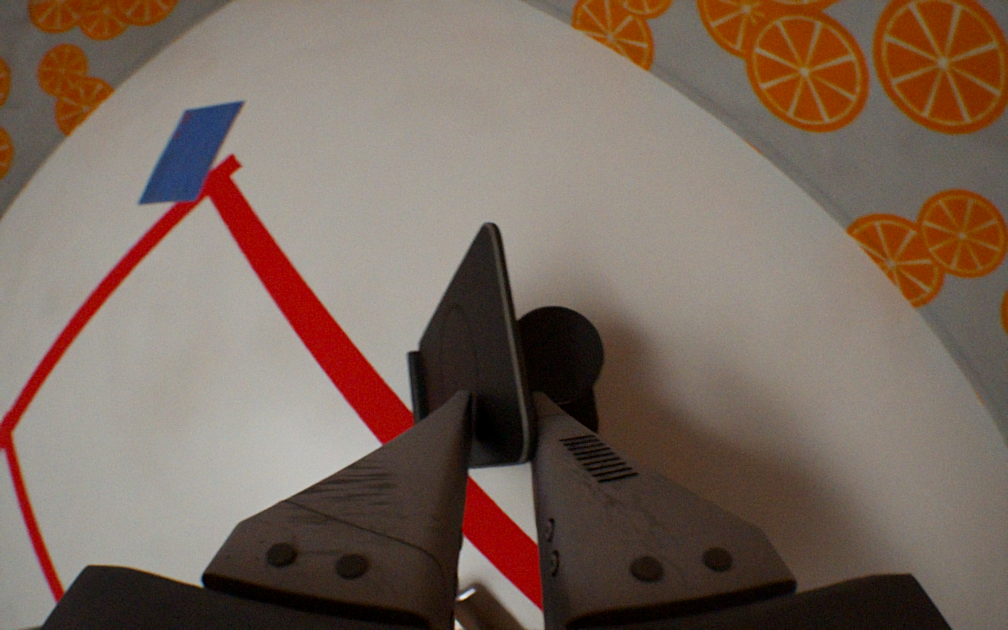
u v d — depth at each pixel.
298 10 0.338
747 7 0.188
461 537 0.082
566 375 0.128
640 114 0.272
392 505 0.064
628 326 0.222
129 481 0.194
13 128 0.237
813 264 0.233
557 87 0.281
